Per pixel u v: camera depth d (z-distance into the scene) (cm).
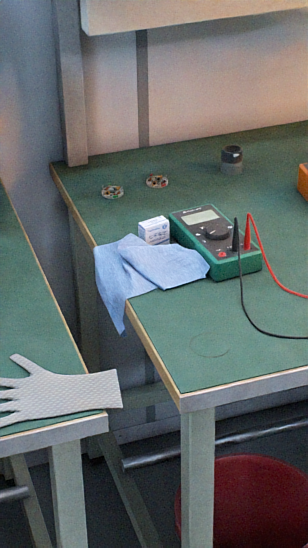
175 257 155.1
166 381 133.3
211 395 129.8
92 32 155.2
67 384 130.0
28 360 134.9
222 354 135.7
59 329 141.5
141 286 149.6
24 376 132.5
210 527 150.1
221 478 195.4
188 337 139.2
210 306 145.7
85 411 126.2
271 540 201.6
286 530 197.6
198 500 146.1
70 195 176.4
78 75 176.8
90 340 208.6
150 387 224.0
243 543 204.2
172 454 202.1
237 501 199.0
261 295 147.9
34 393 128.7
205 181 179.9
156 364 136.9
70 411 125.6
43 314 144.8
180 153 190.1
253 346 137.1
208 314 144.0
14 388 130.0
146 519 190.3
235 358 134.9
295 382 133.6
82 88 178.4
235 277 152.3
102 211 171.1
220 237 154.5
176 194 175.9
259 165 185.0
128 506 194.8
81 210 171.6
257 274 152.9
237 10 161.4
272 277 152.1
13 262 157.4
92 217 169.4
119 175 182.7
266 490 196.6
